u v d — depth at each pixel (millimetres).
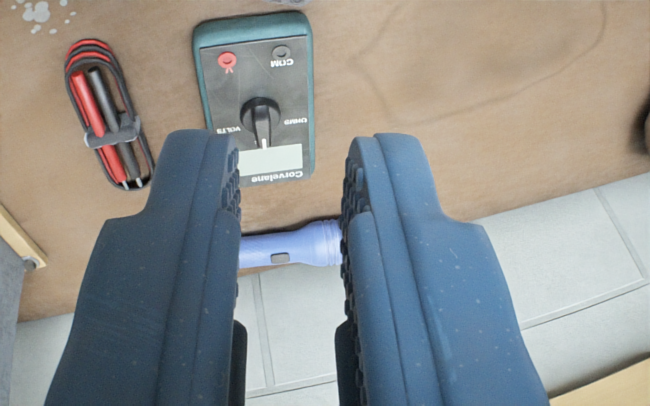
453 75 394
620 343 433
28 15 282
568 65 401
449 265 57
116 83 332
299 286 539
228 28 308
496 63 390
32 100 335
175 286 53
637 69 414
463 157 470
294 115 359
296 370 480
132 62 333
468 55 380
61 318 557
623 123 471
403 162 73
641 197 532
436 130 438
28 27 289
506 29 365
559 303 475
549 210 545
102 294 50
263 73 327
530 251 518
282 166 395
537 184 523
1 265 406
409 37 360
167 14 311
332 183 467
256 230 499
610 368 420
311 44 324
